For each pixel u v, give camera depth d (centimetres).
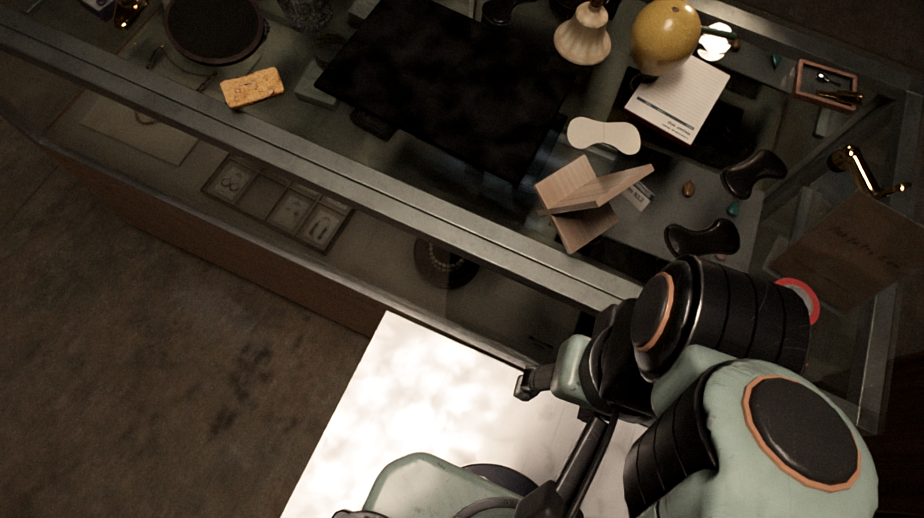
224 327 153.3
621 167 96.2
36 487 135.3
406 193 67.9
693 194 95.2
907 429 116.2
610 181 58.4
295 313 156.3
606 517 60.2
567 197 63.5
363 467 60.3
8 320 149.7
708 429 13.8
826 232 58.9
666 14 64.6
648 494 15.7
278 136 69.6
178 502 136.3
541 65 74.7
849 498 12.9
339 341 154.2
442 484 43.3
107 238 160.5
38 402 142.5
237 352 151.0
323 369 151.0
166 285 156.5
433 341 66.1
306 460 142.1
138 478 137.7
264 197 113.9
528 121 71.0
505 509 40.8
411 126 69.4
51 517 133.1
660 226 92.4
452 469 43.9
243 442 142.6
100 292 154.4
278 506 137.6
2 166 166.5
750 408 13.9
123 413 143.1
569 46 75.4
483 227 66.9
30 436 139.4
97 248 159.1
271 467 140.9
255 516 136.4
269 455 141.9
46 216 161.6
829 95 76.3
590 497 60.9
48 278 154.8
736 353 17.4
